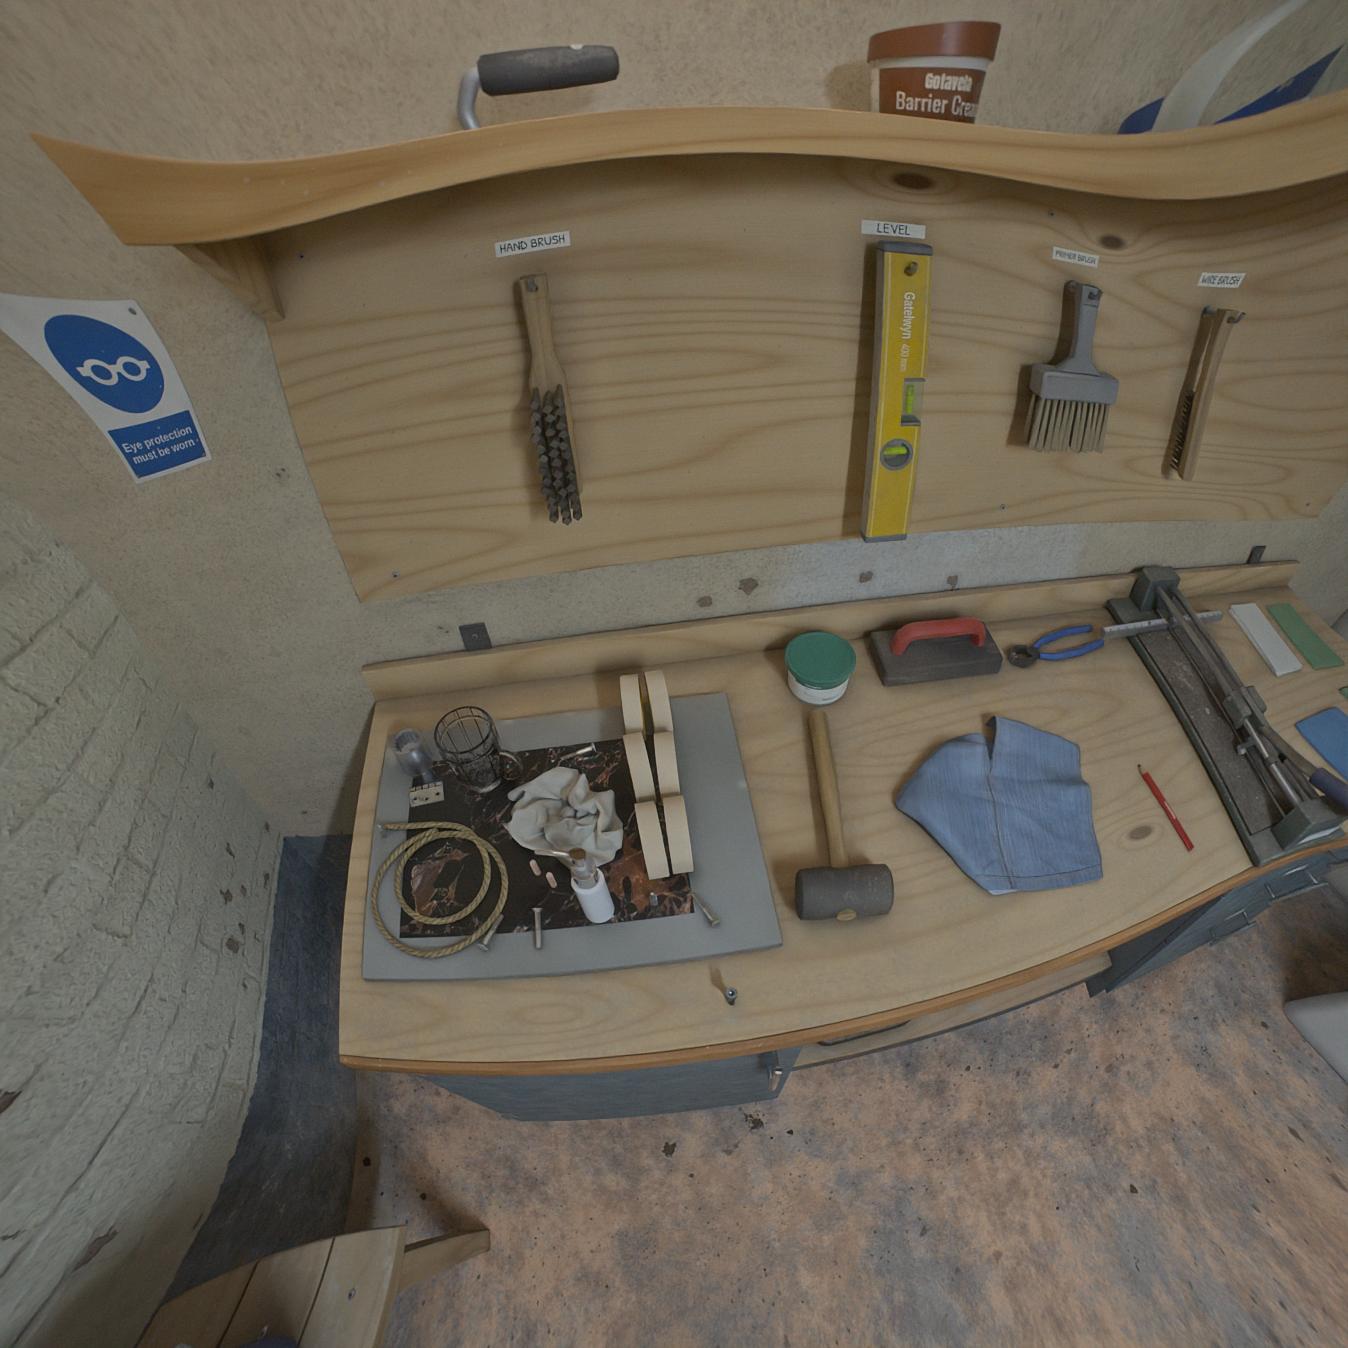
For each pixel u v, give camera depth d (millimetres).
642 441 824
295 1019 1156
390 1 451
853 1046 1290
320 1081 1158
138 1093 741
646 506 893
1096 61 544
